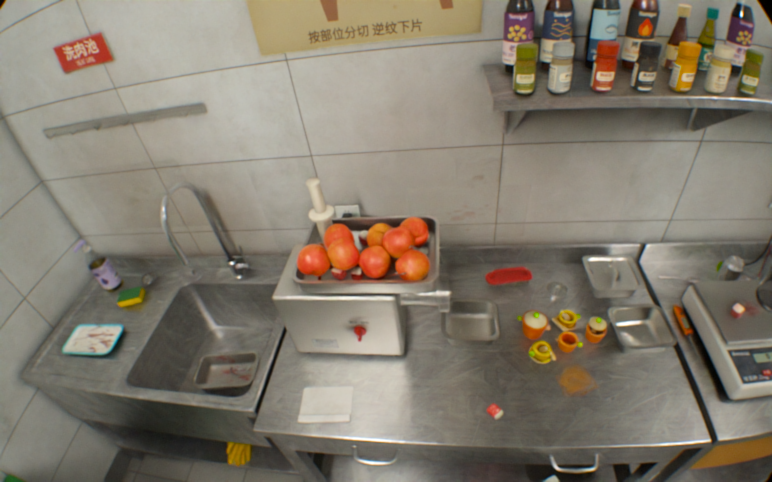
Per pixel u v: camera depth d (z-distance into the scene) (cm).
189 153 127.9
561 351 112.0
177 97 114.5
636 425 92.3
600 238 132.3
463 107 107.6
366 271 95.9
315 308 104.5
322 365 118.9
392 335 108.9
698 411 91.5
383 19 94.1
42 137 128.9
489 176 121.3
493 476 145.3
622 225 127.5
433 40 96.7
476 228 135.7
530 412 99.7
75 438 152.9
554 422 96.7
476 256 141.1
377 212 135.9
